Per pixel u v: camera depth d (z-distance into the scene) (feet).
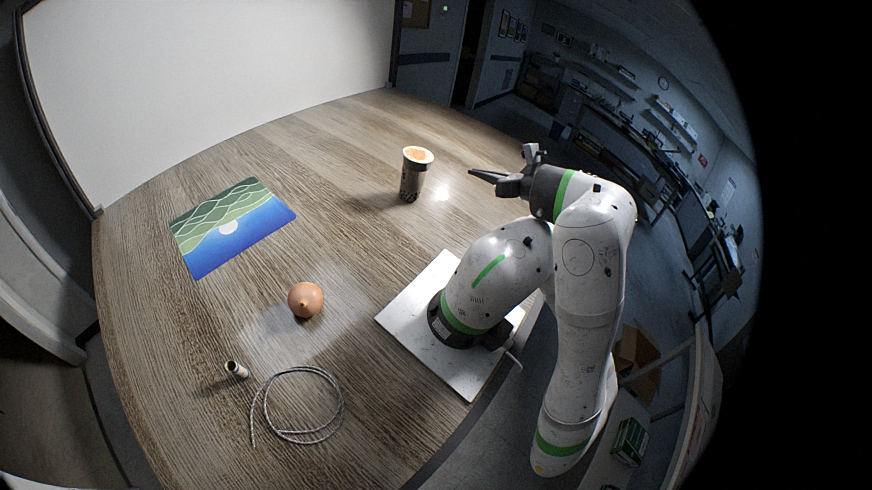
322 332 1.723
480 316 1.273
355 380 1.507
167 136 2.781
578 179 0.930
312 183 2.765
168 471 0.940
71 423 2.195
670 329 3.229
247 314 1.786
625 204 0.651
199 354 1.550
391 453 1.187
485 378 1.441
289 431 1.262
